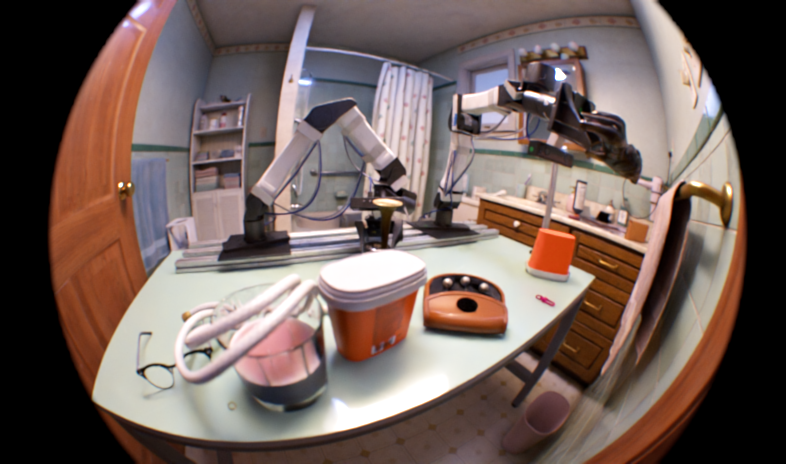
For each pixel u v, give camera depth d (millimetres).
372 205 527
